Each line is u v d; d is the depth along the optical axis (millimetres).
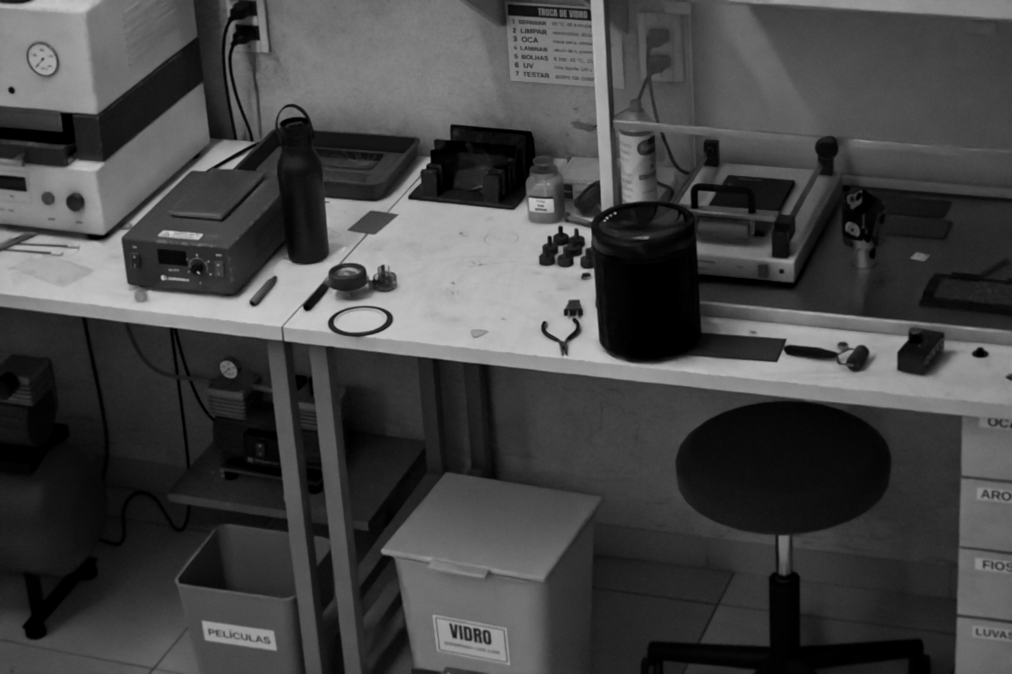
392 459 4667
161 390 4907
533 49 4326
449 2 4353
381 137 4449
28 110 4199
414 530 4113
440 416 4604
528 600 3999
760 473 3917
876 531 4465
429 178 4242
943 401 3521
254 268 4026
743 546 4574
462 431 4693
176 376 4676
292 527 4070
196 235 3976
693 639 4416
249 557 4389
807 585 4546
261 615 4184
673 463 4558
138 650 4495
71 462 4512
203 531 4869
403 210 4236
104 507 4587
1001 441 3560
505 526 4106
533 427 4634
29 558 4471
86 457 4565
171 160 4386
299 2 4458
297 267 4060
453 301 3910
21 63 4146
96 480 4554
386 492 4558
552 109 4364
